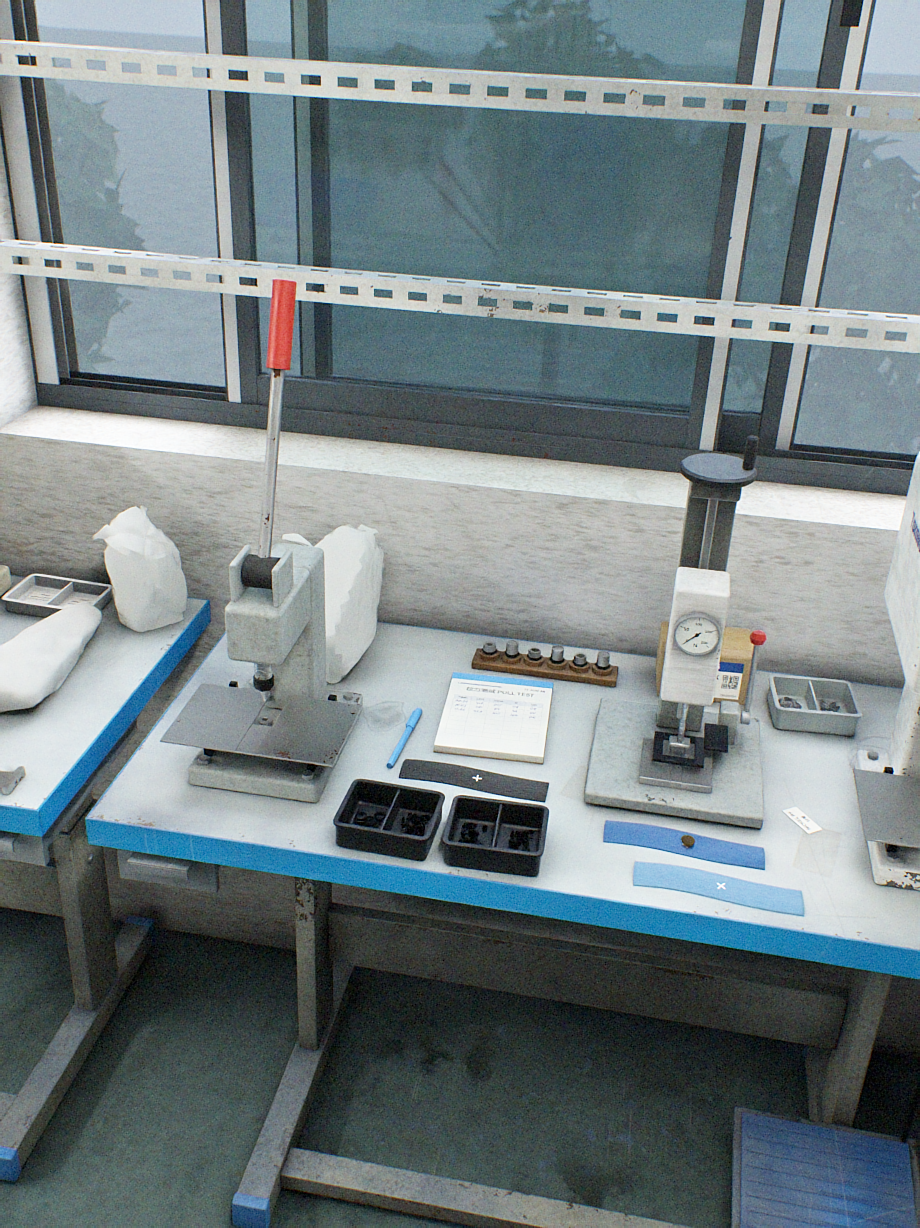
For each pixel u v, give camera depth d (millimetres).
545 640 1926
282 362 1412
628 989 1952
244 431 1989
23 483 1976
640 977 1935
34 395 2044
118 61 1652
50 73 1677
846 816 1538
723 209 1716
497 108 1588
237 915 2334
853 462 1878
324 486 1875
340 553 1745
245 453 1903
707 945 2149
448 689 1767
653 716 1680
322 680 1665
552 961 1955
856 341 1637
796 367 1833
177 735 1508
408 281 1715
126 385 2052
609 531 1819
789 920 1367
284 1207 1875
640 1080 2109
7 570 1950
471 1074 2105
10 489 1986
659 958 1934
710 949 2151
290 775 1523
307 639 1586
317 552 1580
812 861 1458
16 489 1984
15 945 2335
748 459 1428
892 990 2116
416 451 1939
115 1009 2205
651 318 1674
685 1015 1954
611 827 1492
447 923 1985
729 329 1661
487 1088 2081
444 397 1923
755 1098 2086
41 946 2335
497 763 1610
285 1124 1928
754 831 1504
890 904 1397
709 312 1655
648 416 1875
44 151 1933
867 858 1468
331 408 1969
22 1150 1896
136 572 1821
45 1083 1982
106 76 1665
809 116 1524
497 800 1478
